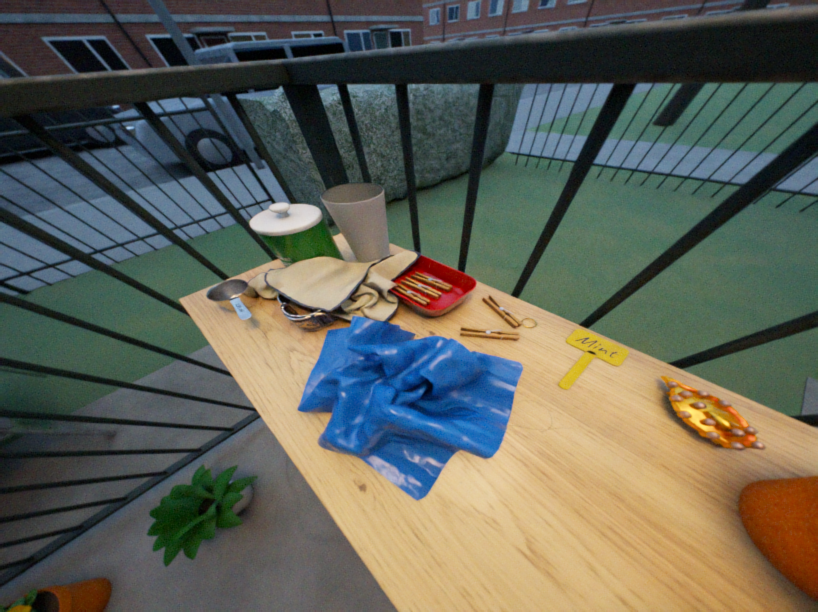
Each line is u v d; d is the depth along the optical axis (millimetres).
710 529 184
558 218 266
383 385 220
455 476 216
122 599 656
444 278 391
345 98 335
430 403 255
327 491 214
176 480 841
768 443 220
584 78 167
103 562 709
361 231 361
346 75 285
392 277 397
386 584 174
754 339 230
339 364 296
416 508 202
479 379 265
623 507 196
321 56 290
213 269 468
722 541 180
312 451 236
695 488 201
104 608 645
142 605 647
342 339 320
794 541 153
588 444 228
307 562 686
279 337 338
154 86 281
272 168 424
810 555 145
